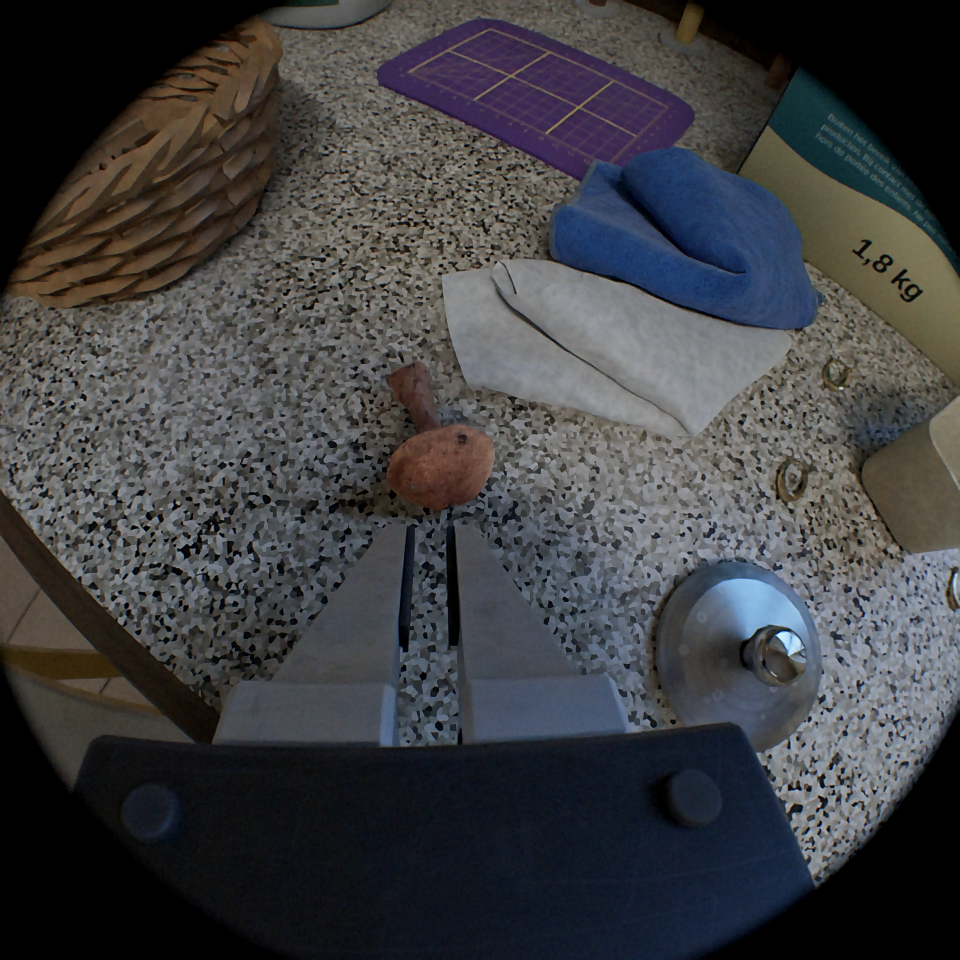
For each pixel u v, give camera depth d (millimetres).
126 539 152
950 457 179
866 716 155
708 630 153
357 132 230
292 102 236
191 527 156
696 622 154
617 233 174
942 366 216
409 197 216
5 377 166
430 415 159
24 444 158
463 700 69
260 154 177
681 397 168
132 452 162
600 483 176
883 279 208
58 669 429
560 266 194
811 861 136
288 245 200
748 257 163
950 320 195
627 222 190
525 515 169
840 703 156
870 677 161
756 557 172
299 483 165
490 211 217
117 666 139
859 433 197
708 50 311
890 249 195
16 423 160
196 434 167
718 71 297
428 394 163
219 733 59
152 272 175
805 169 195
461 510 167
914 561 179
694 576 162
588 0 310
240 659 144
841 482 187
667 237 191
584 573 164
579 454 179
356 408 176
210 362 177
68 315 178
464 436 141
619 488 176
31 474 155
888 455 169
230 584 151
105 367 172
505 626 85
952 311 191
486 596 93
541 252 211
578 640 156
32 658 389
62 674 435
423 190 218
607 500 174
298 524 160
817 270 230
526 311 169
